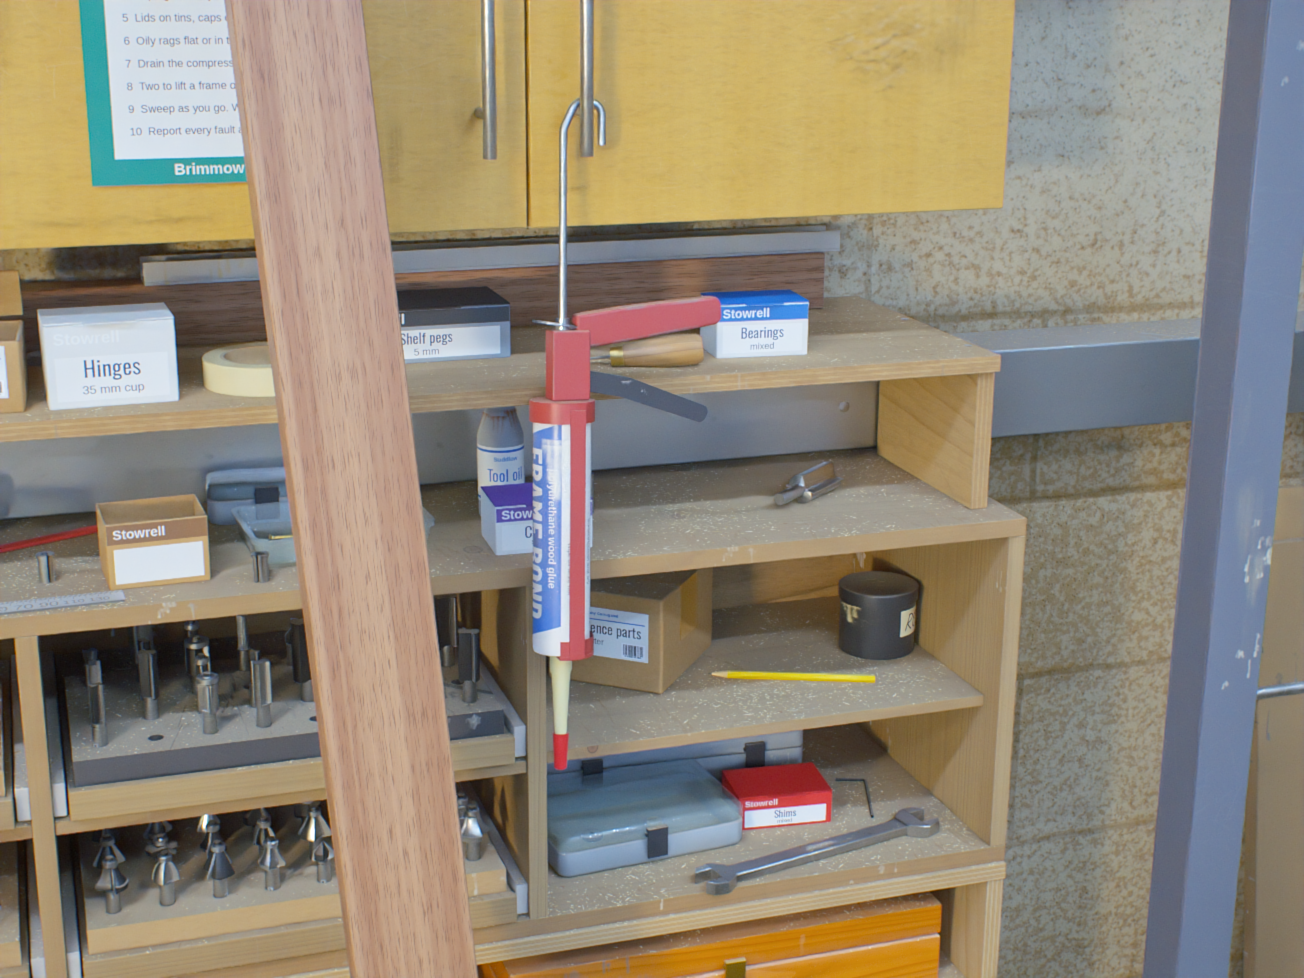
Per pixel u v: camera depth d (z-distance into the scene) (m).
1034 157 2.126
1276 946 2.404
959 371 1.792
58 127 1.486
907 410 1.963
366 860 1.458
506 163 1.608
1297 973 2.420
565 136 1.586
